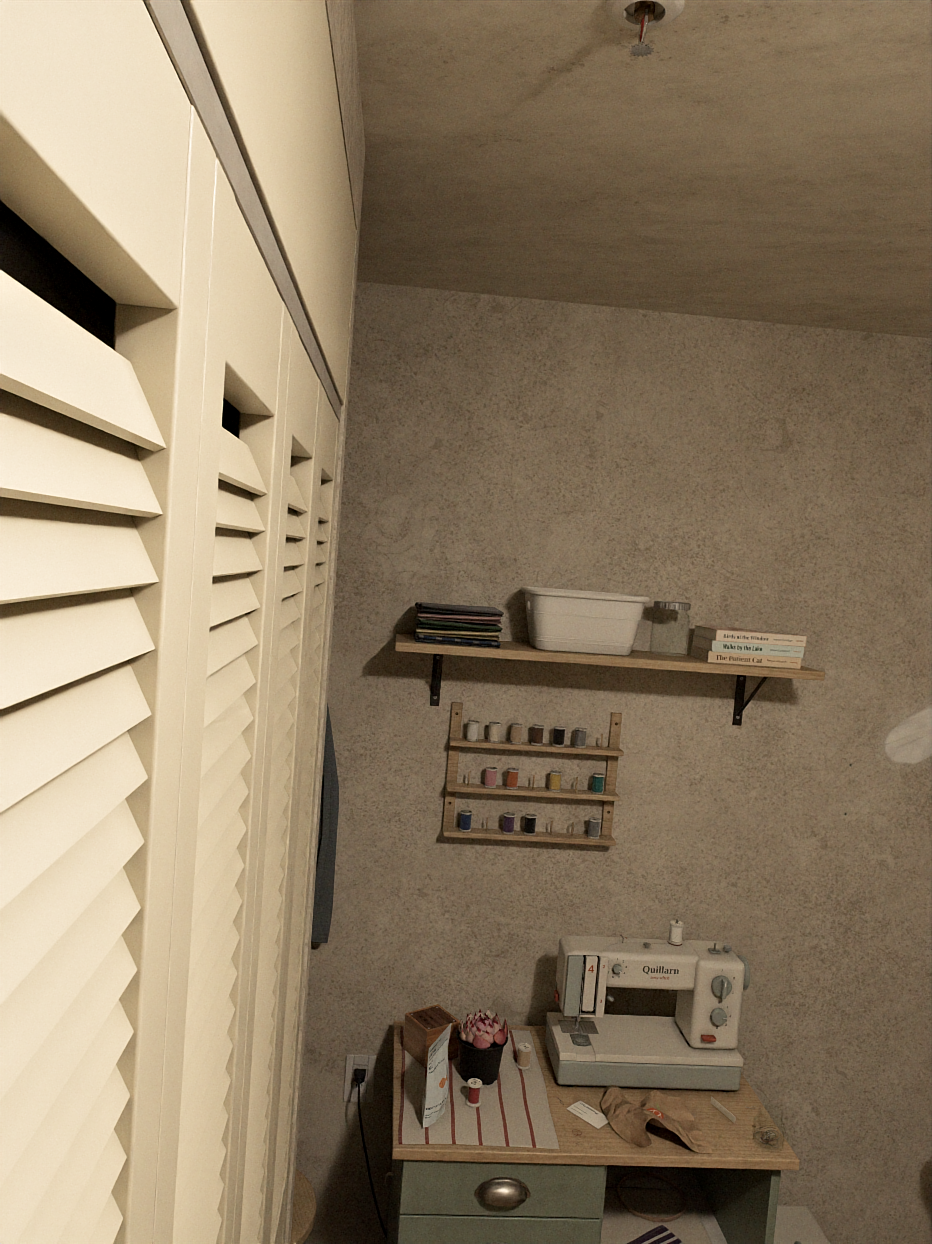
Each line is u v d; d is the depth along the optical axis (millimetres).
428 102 1200
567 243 1685
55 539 288
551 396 2073
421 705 2099
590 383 2077
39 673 269
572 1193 1698
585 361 2073
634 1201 2028
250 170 507
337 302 1082
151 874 399
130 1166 404
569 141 1280
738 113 1167
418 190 1493
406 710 2098
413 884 2126
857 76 1062
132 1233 411
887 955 2222
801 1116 2234
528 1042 2059
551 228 1616
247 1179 879
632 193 1440
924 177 1306
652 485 2103
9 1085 263
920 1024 2240
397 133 1296
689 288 1894
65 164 250
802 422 2118
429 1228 1683
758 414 2110
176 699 422
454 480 2070
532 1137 1720
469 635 1917
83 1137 355
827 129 1190
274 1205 1201
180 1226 549
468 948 2146
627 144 1275
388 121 1262
